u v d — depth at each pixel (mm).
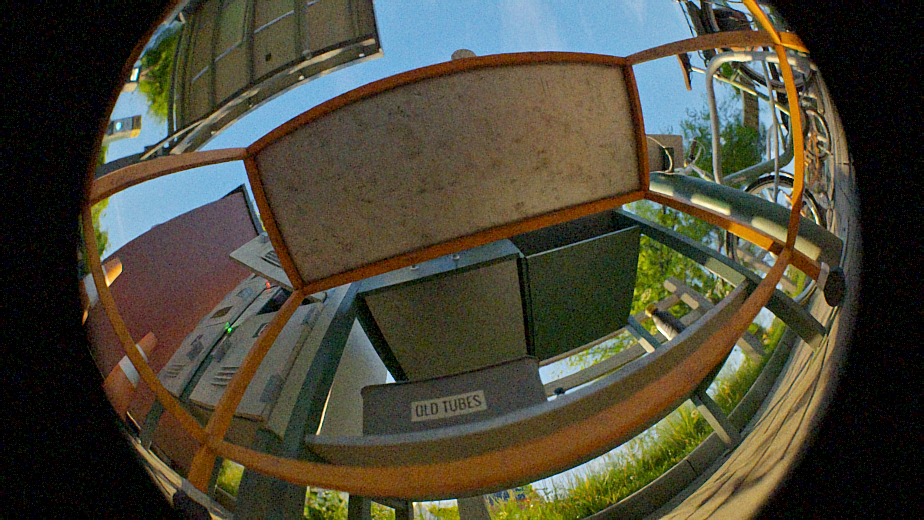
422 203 551
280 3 1205
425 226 573
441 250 575
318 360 386
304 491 163
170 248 584
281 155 443
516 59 426
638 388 280
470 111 486
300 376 422
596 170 579
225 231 1089
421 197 545
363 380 715
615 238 655
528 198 584
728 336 144
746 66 307
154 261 451
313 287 558
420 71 413
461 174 539
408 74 412
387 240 571
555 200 596
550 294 691
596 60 436
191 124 1162
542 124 517
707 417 355
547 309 711
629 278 728
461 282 655
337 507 667
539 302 695
